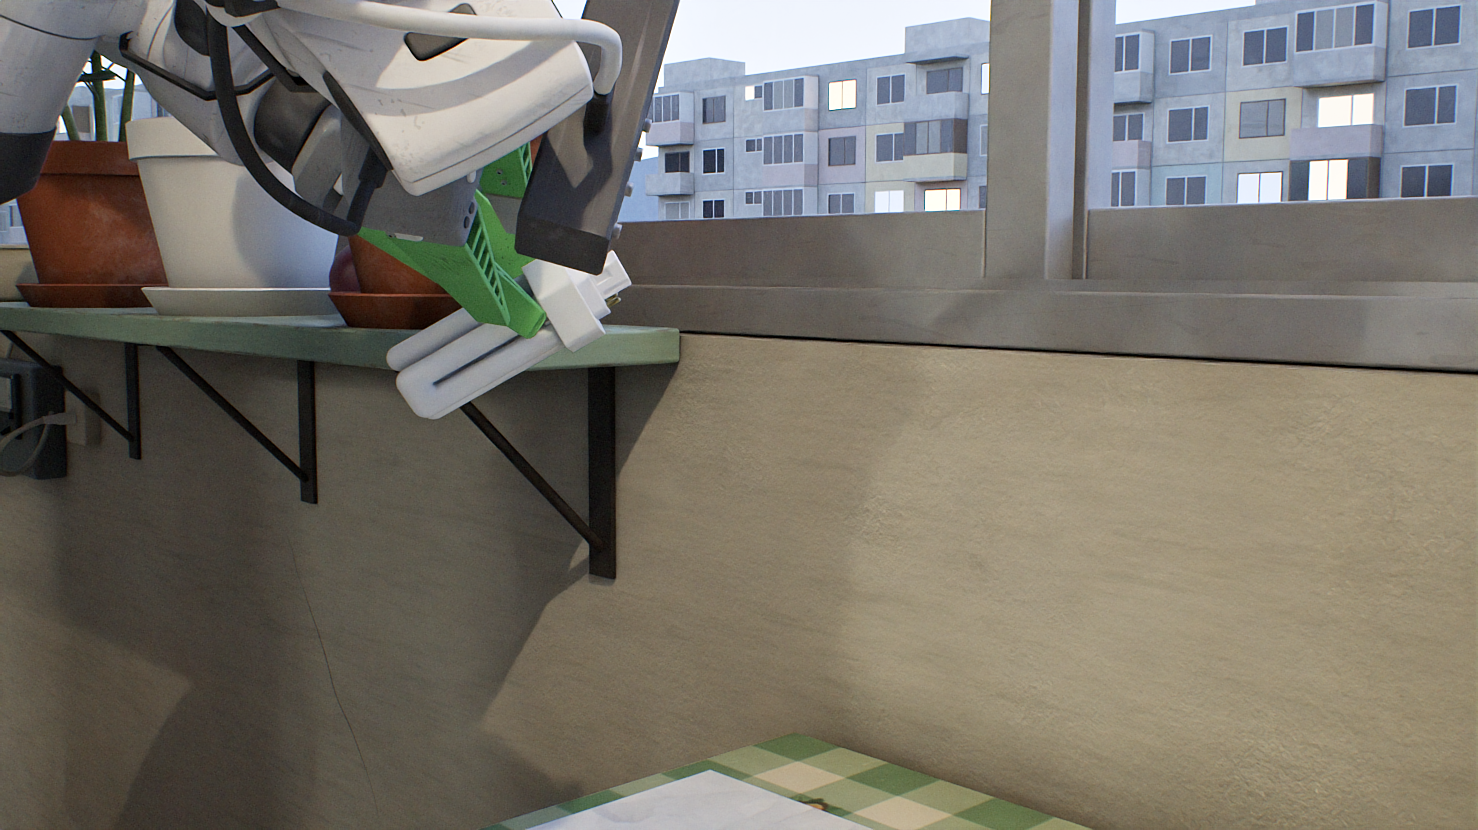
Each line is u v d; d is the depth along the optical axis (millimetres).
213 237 1078
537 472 933
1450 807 583
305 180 654
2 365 1779
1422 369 601
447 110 407
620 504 963
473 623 1104
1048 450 713
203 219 1074
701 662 913
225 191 1068
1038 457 717
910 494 779
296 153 681
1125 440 681
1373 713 603
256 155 422
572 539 1004
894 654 795
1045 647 722
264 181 428
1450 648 579
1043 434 714
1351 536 605
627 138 473
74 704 1773
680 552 921
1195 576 659
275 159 697
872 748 811
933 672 775
